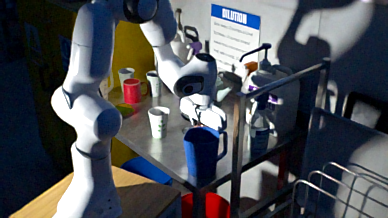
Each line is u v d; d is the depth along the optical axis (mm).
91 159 1265
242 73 2046
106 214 1355
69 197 1311
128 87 2034
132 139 1790
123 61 2308
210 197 2125
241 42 1990
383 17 1467
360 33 1547
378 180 1393
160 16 1284
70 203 1299
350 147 1440
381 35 1491
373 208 1432
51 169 3095
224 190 2441
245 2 1905
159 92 2135
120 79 2145
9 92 4219
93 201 1303
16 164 3151
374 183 1327
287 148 1834
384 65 1516
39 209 1392
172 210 1456
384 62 1512
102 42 1158
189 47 2087
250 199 2292
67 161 2775
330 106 1736
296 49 1777
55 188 1487
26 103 4010
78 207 1288
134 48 2326
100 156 1278
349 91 1651
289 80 1458
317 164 1559
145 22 1188
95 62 1168
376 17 1485
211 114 1599
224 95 1971
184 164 1632
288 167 1894
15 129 3593
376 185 1324
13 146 3364
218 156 1614
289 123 1801
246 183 2277
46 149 3037
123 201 1425
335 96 1705
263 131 1648
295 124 1838
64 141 2708
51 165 3138
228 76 2132
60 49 2342
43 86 2568
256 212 1613
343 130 1444
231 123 1905
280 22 1796
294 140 1802
